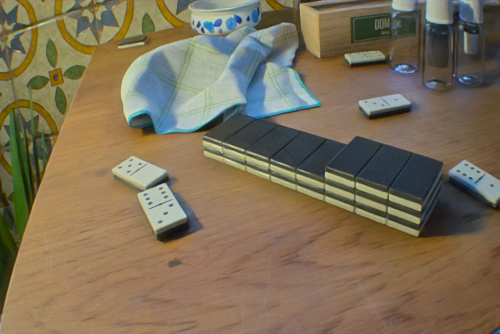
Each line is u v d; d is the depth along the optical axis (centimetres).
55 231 31.1
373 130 38.7
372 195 27.8
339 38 55.2
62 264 28.0
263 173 33.9
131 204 33.1
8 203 88.2
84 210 33.1
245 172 35.2
